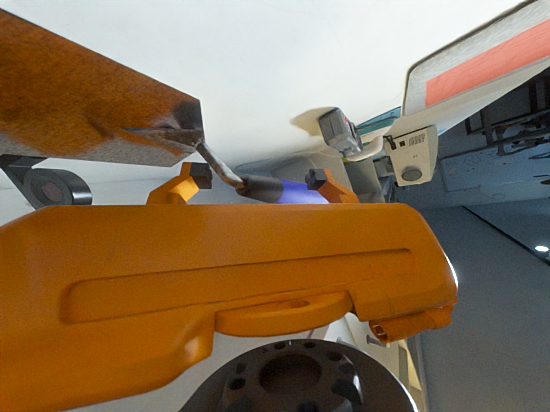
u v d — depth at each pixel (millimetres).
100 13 74
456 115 548
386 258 80
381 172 2157
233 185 94
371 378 58
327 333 211
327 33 115
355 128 339
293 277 66
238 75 131
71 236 56
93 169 232
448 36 151
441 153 3271
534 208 2550
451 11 124
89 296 50
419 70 183
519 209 2644
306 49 124
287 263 69
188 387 186
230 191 503
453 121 660
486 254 1819
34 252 51
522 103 2541
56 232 56
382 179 2320
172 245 61
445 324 78
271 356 71
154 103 68
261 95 165
